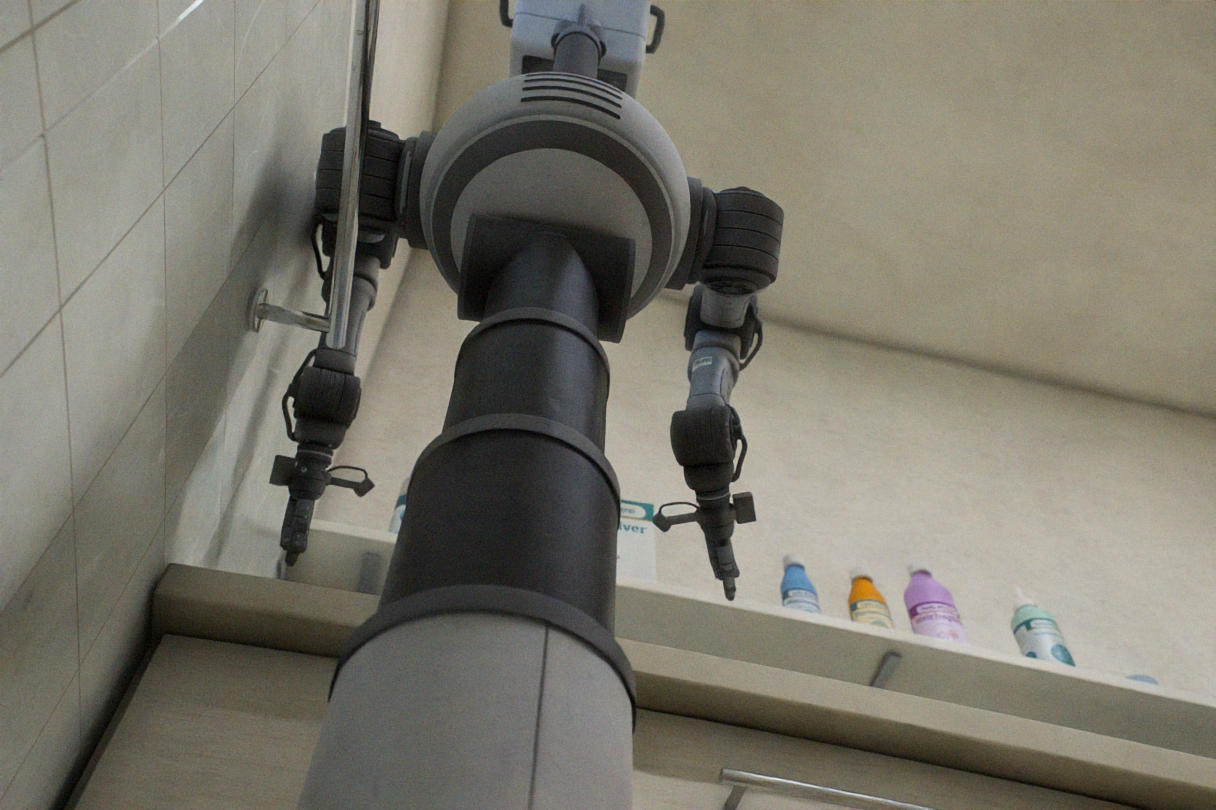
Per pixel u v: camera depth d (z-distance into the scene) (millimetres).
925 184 2627
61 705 740
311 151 1143
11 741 667
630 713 520
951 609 1858
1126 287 2797
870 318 2857
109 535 749
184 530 949
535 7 1391
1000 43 2430
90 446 672
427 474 615
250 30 832
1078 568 2319
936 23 2403
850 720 963
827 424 2523
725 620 1643
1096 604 2237
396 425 2121
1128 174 2614
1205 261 2753
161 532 877
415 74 2003
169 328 775
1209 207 2666
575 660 489
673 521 1134
